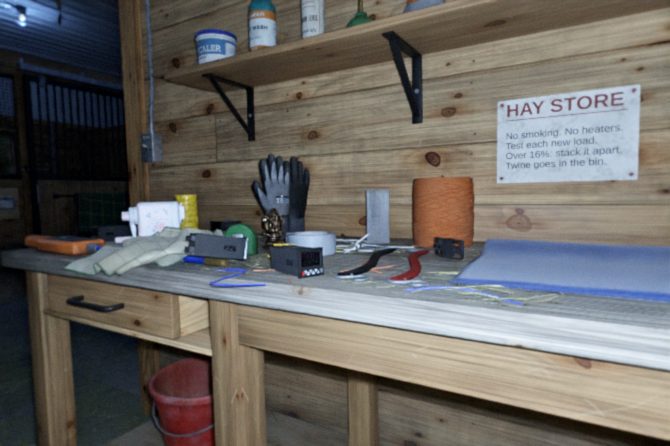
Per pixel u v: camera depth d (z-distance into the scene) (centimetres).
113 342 284.6
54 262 96.8
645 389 44.3
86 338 293.8
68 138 803.1
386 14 120.7
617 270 67.1
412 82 117.1
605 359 42.6
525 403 50.6
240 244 83.1
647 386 44.2
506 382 51.5
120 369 239.8
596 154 96.9
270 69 126.1
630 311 46.2
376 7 122.1
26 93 419.3
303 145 138.6
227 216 155.3
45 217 436.9
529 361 50.0
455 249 82.4
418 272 68.1
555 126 100.7
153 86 172.9
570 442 104.5
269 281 65.9
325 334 64.6
